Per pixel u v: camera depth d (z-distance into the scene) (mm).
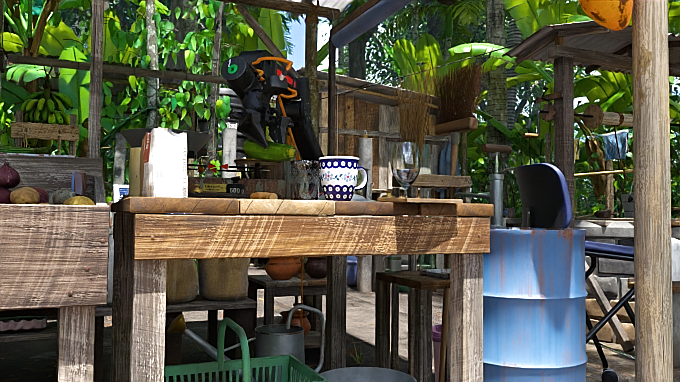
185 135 1175
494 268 1463
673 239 3197
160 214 1025
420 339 1703
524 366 1419
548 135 6417
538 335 1424
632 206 4466
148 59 5276
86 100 4862
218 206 1063
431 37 8944
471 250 1281
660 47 1418
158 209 1021
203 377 1410
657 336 1388
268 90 1290
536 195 2469
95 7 1784
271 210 1102
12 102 4821
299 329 1779
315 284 3110
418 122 2162
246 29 5588
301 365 1418
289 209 1117
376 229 1190
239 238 1077
